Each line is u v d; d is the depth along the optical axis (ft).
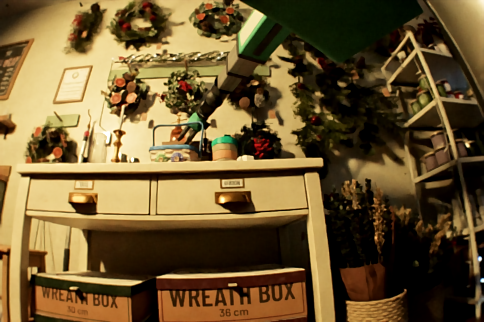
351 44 1.623
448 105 3.812
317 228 2.274
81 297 1.906
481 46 0.480
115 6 5.609
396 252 2.458
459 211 3.250
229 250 3.728
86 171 2.207
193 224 2.558
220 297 2.056
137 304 2.098
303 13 1.377
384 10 1.328
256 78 4.630
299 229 3.951
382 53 5.670
